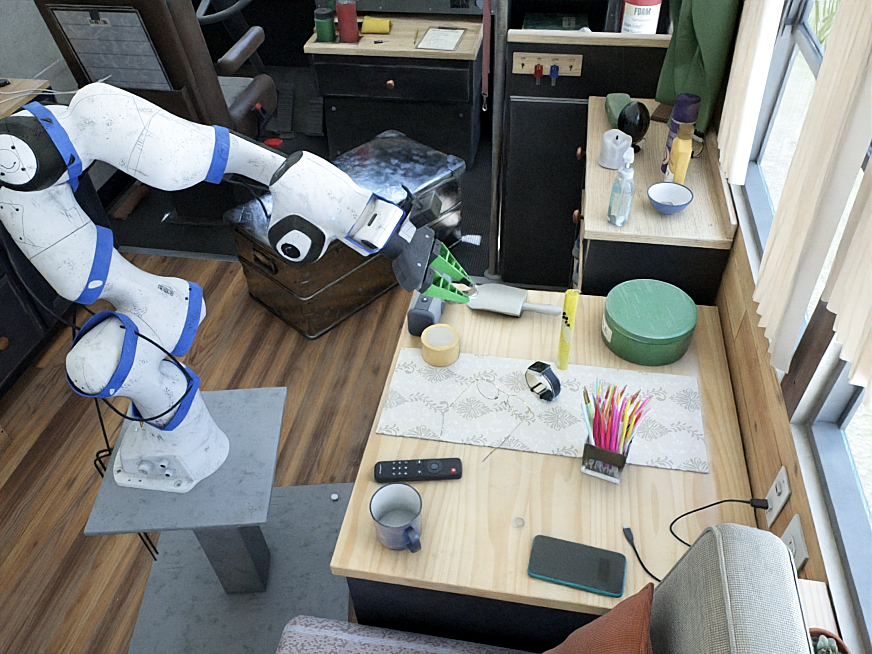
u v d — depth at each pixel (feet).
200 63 7.417
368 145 8.713
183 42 7.136
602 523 3.841
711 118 5.682
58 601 5.658
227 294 8.449
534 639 3.927
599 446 3.948
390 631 3.956
